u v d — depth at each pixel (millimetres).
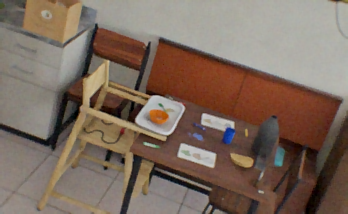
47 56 3883
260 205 3486
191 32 4149
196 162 3173
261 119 4185
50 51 3862
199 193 4221
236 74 4132
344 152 3722
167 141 3295
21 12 4073
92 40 4217
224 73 4150
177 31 4174
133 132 3334
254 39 4044
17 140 4245
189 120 3590
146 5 4161
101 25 4320
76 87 4051
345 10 3809
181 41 4196
